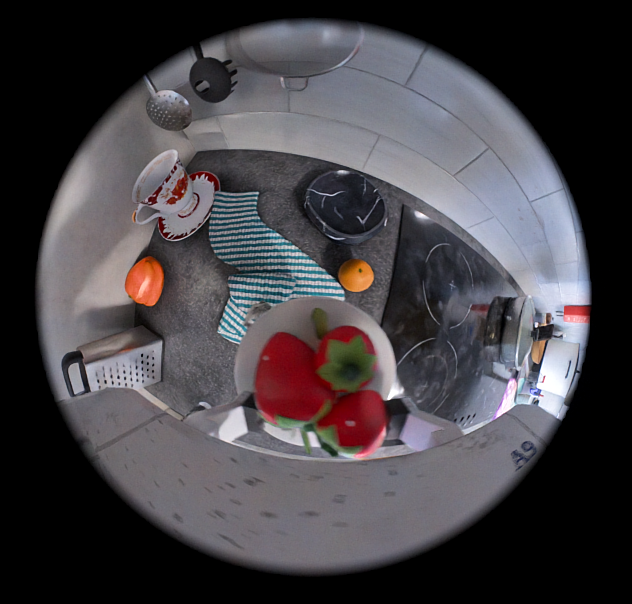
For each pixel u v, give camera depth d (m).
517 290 0.315
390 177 0.259
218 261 0.254
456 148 0.121
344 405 0.063
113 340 0.139
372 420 0.055
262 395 0.056
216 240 0.249
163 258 0.245
